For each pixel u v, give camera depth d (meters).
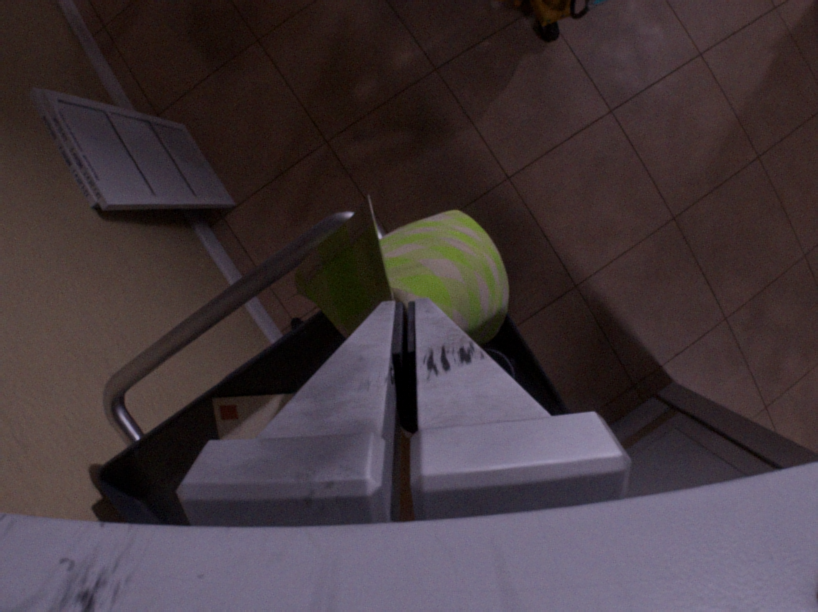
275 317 1.274
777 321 1.294
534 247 1.259
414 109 1.213
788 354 1.307
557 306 1.279
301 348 0.422
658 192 1.245
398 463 0.087
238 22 1.176
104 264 0.707
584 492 0.050
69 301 0.579
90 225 0.727
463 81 1.205
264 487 0.051
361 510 0.051
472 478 0.050
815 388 1.323
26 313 0.490
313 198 1.237
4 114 0.630
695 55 1.198
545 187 1.241
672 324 1.290
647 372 1.306
